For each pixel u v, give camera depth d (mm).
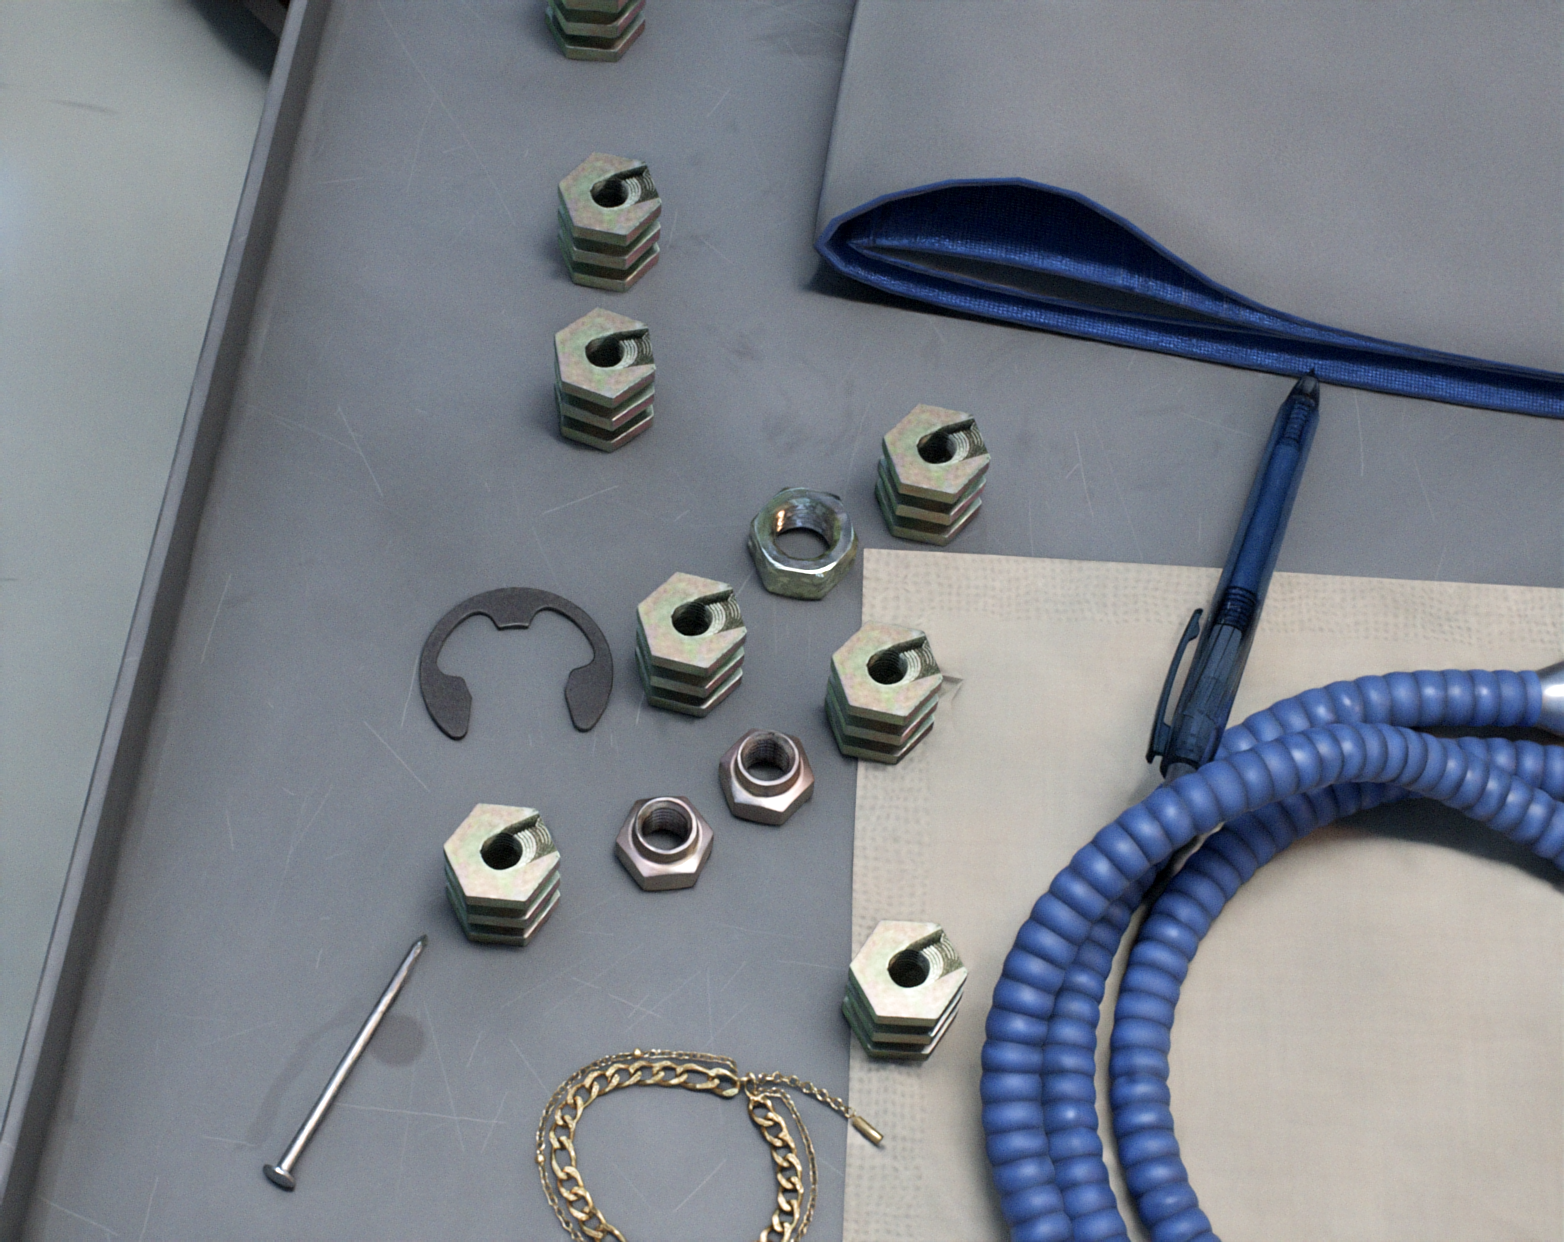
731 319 873
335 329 866
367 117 896
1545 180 884
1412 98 895
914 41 868
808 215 888
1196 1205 761
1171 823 756
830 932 798
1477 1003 796
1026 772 818
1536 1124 783
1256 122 883
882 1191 769
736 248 883
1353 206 878
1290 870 809
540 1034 784
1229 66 888
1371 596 844
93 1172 764
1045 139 840
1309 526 853
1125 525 851
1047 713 825
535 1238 762
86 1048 777
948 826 811
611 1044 783
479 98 900
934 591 839
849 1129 776
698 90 905
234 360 851
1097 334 871
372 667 824
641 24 908
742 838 808
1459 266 871
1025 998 755
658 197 858
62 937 757
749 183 892
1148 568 844
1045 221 864
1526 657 838
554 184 889
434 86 902
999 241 858
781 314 874
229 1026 781
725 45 912
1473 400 868
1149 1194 760
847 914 800
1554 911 808
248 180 850
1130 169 849
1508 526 855
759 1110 778
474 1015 785
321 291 871
